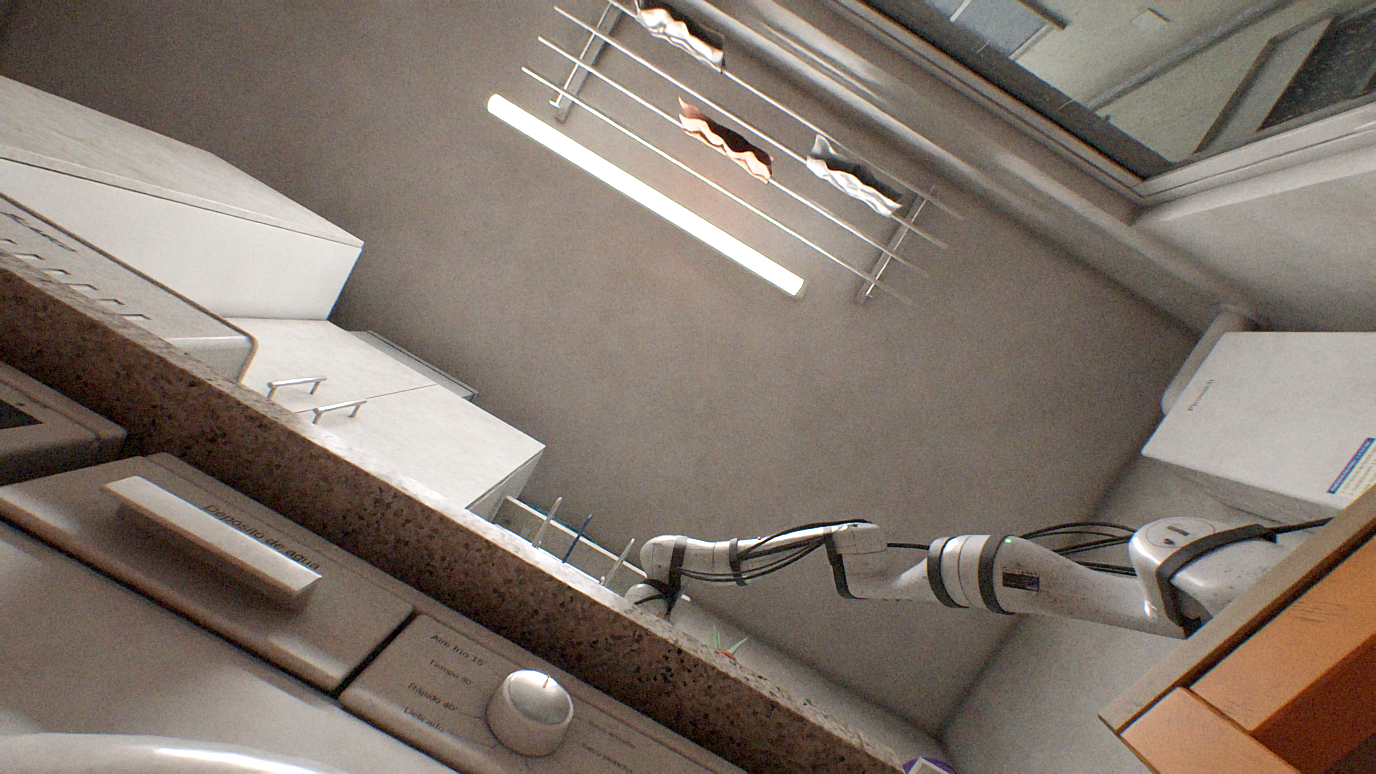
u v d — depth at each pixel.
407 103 1.976
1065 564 0.690
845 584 0.890
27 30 1.960
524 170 1.998
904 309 2.042
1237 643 0.281
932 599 0.794
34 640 0.269
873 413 2.086
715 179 1.996
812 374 2.072
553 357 2.074
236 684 0.301
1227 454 1.435
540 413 2.099
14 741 0.193
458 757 0.330
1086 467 2.102
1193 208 1.459
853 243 2.016
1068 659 1.897
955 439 2.095
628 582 1.478
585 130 1.981
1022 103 1.547
